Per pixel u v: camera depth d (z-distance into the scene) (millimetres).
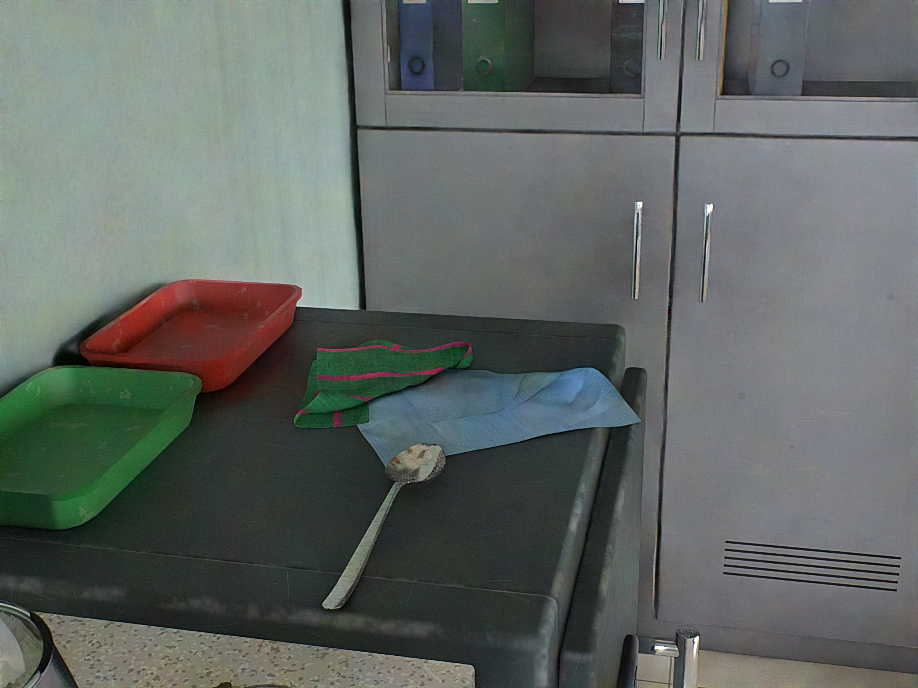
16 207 880
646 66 1534
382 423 862
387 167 1665
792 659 1832
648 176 1586
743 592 1786
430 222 1680
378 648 632
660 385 1693
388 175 1669
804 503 1710
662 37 1474
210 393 926
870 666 1806
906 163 1506
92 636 586
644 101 1552
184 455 823
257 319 1078
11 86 865
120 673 558
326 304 1608
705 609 1811
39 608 676
